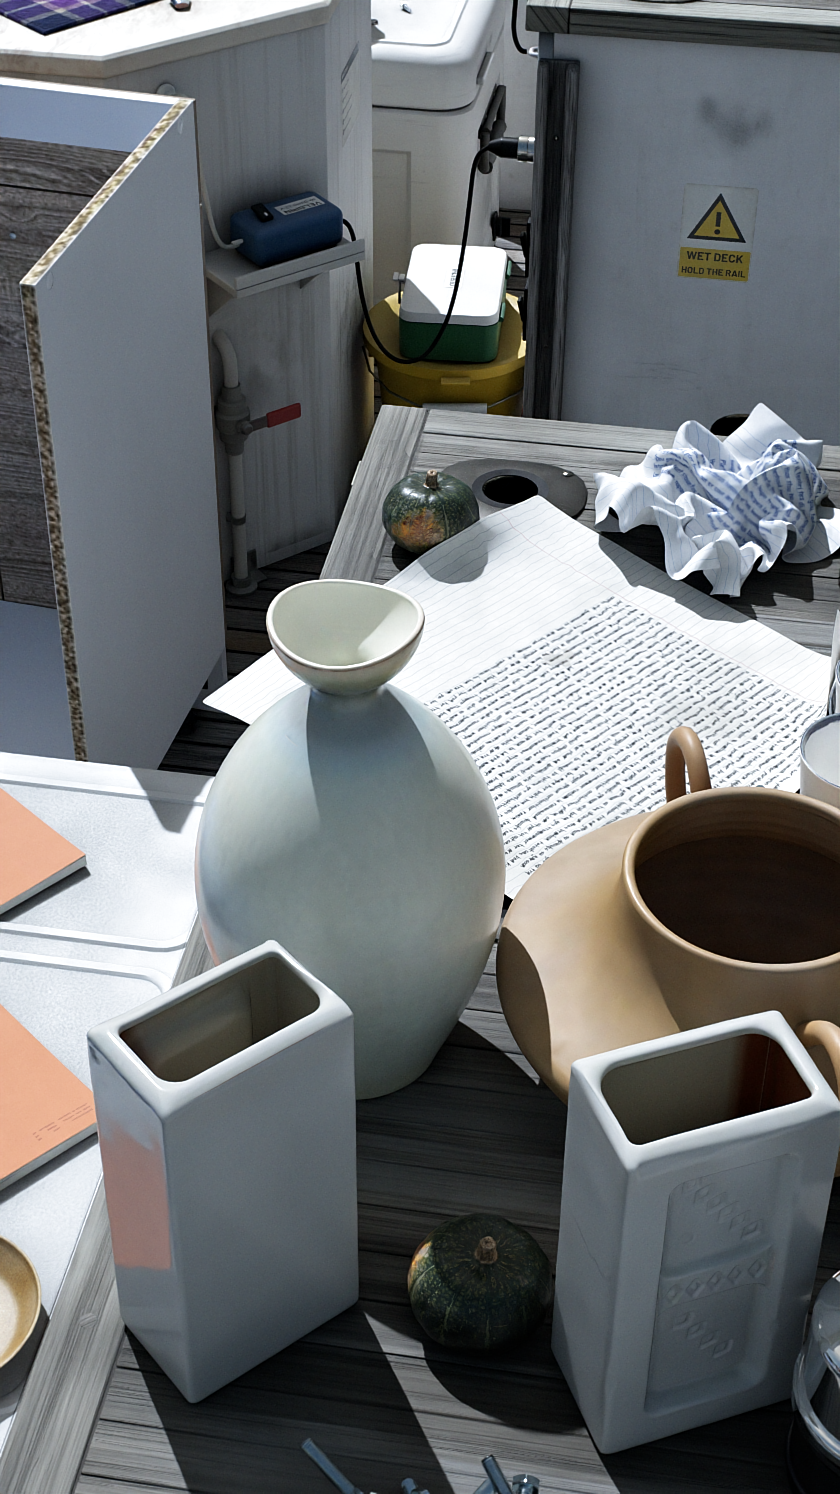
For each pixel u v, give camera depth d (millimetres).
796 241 2712
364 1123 1237
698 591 1645
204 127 2685
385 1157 1218
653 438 1817
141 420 2363
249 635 2994
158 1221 1018
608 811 1445
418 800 1123
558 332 2805
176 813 2058
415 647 1093
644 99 2633
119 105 2367
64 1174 1721
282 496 3074
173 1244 1014
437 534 1648
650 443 1811
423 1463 1069
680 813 1233
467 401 3123
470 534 1661
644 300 2794
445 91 3341
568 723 1518
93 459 2242
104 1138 1035
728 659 1579
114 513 2328
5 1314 1611
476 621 1613
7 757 2123
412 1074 1245
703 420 2885
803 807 1236
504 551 1675
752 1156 962
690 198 2700
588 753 1492
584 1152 994
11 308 2579
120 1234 1073
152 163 2270
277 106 2732
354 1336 1126
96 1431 1081
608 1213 978
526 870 1395
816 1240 1018
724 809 1248
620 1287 989
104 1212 1186
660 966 1161
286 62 2707
